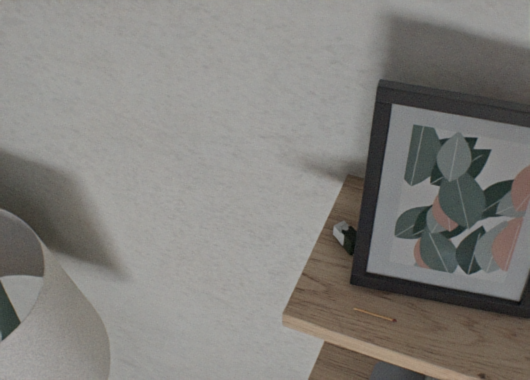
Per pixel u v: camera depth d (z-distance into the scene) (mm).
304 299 845
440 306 837
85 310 1227
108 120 1084
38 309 1062
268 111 944
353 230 876
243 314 1327
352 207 930
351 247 872
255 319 1324
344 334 816
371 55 820
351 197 941
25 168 1269
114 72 1004
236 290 1278
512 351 798
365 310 831
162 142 1071
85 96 1065
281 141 973
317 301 843
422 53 791
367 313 832
